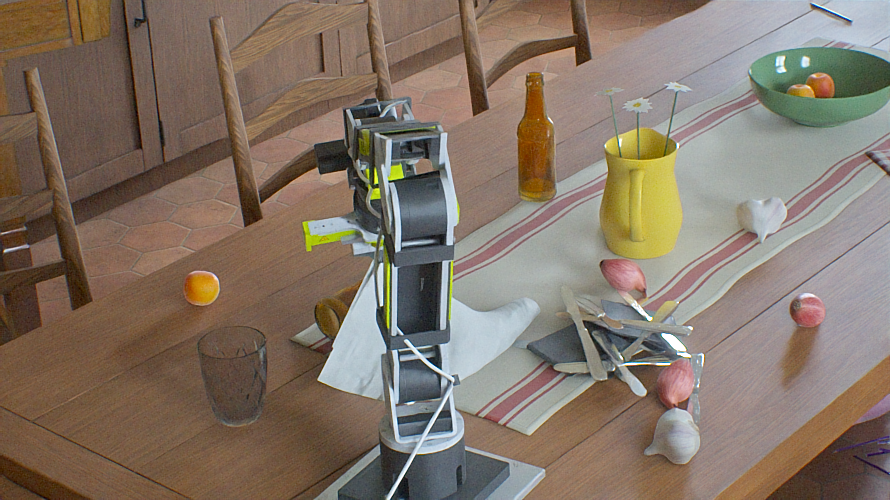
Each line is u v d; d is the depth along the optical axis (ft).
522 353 7.810
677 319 8.020
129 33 14.890
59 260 9.962
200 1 15.437
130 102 15.118
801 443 7.232
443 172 6.153
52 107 14.510
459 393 7.528
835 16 11.511
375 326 7.629
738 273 8.390
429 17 17.765
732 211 8.994
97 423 7.445
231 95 10.391
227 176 16.002
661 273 8.427
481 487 6.750
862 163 9.443
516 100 10.449
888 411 12.066
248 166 10.542
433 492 6.677
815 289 8.229
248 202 10.598
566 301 7.854
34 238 14.918
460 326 7.620
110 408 7.548
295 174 10.943
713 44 11.144
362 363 7.632
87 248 14.811
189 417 7.458
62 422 7.464
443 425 6.638
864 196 9.095
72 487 7.025
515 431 7.257
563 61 18.227
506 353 7.816
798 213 8.937
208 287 8.256
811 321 7.841
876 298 8.128
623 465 7.003
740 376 7.567
